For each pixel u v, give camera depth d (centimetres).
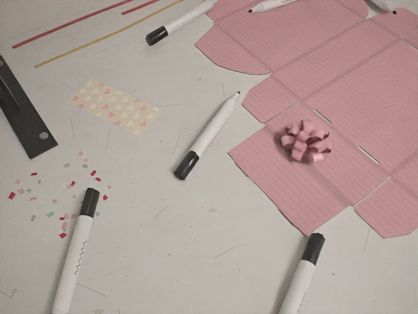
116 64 52.9
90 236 38.5
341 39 55.2
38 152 44.0
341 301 34.7
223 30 56.6
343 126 46.1
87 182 42.1
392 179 41.8
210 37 55.7
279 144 44.6
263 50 54.0
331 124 46.3
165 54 54.0
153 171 42.9
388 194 40.7
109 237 38.4
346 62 52.5
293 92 49.4
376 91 49.3
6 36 55.9
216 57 53.3
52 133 46.0
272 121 46.6
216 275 36.2
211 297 35.0
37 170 43.0
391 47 54.2
